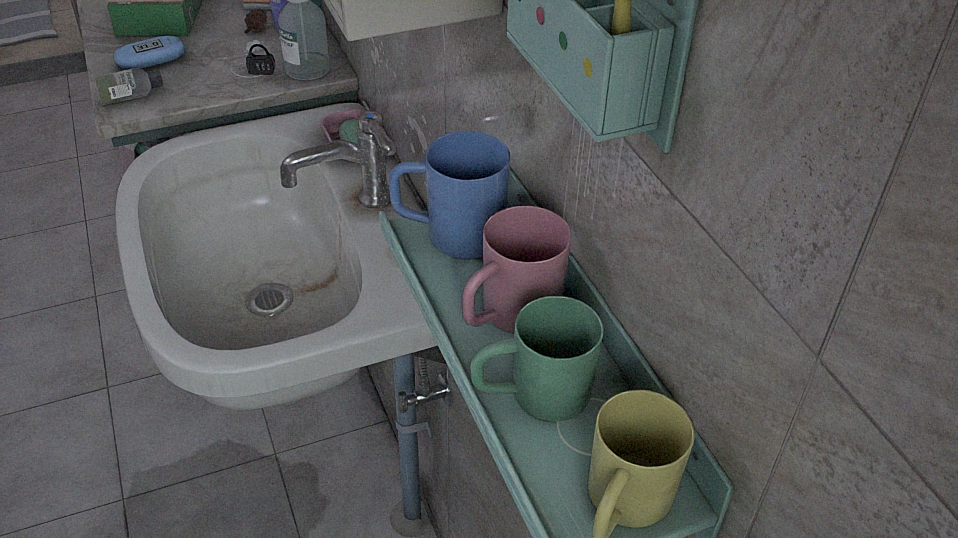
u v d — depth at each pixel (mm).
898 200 424
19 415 1991
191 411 2010
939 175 397
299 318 1284
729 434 625
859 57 425
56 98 2916
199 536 1785
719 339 607
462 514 1523
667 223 635
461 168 861
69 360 2110
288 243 1395
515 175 886
